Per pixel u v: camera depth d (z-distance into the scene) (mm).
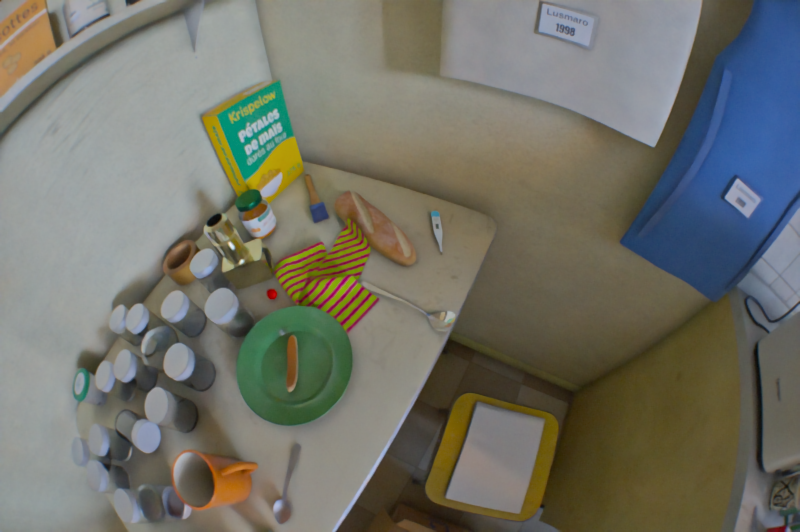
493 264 750
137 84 287
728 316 322
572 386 1013
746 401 195
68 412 284
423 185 664
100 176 305
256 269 478
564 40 232
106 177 319
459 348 1200
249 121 486
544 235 589
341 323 454
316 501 295
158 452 304
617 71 224
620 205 428
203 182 560
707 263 313
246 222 524
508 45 278
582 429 806
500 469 540
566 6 194
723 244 269
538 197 527
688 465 268
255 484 301
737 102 125
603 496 472
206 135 507
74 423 298
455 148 541
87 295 344
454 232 569
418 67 431
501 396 1066
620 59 208
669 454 341
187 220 559
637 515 314
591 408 824
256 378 390
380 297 485
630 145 338
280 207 638
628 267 510
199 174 540
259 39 477
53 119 151
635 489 378
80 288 323
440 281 501
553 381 1060
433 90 459
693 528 154
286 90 603
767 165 134
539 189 511
